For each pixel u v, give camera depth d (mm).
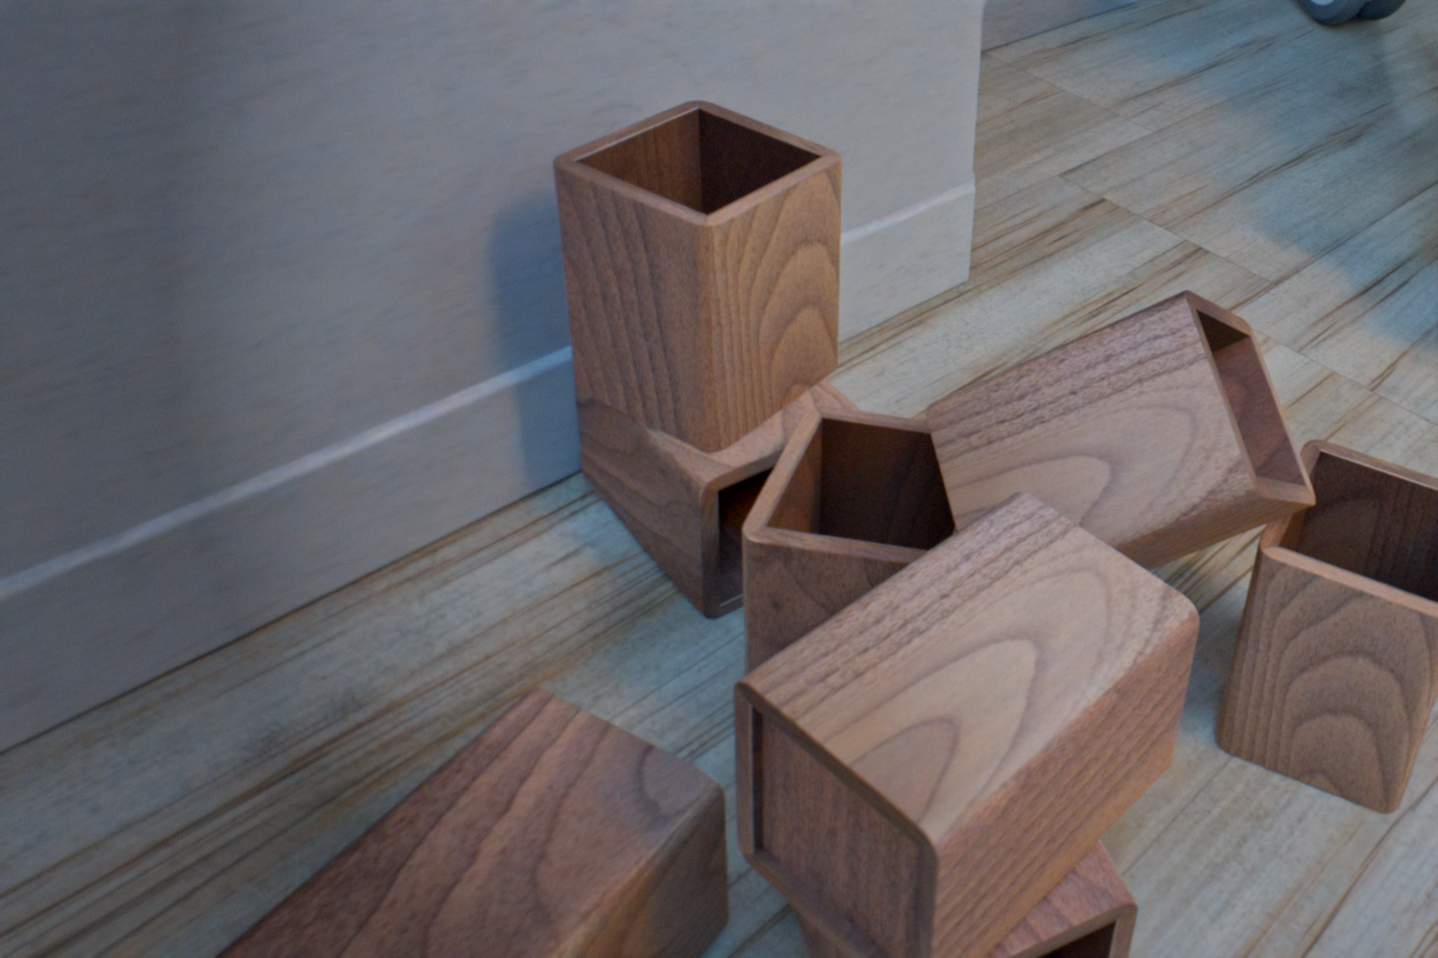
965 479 504
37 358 464
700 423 566
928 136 772
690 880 445
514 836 418
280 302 518
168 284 484
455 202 558
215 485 528
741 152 595
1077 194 968
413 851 410
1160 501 477
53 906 469
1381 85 1219
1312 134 1111
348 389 555
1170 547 510
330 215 519
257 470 539
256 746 520
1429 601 516
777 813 406
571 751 445
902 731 374
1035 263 882
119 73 446
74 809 495
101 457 492
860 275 766
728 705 564
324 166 510
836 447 563
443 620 580
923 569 425
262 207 498
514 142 568
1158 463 480
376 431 570
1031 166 994
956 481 505
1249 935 512
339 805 504
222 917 468
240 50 471
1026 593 422
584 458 644
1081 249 905
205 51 463
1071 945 468
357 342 550
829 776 379
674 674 573
